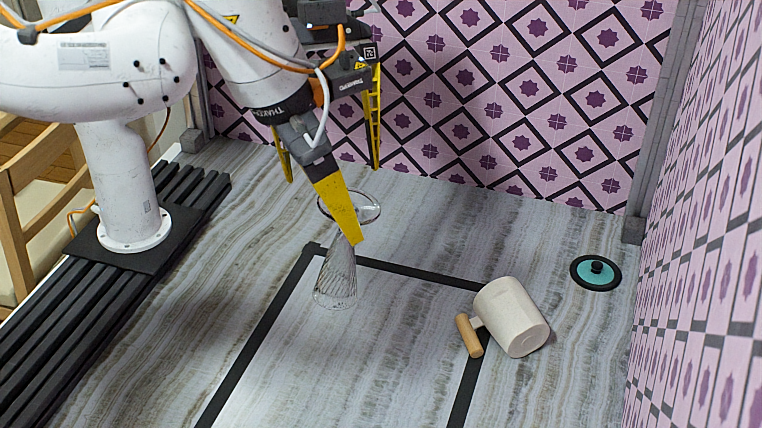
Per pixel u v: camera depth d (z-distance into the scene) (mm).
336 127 1588
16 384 1130
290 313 1296
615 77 1335
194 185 1519
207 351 1231
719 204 700
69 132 1757
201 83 1612
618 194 1472
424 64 1437
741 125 674
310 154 709
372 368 1207
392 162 1597
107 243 1343
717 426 524
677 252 916
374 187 1563
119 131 1218
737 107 714
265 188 1558
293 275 1366
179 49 588
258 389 1175
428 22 1384
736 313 539
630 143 1401
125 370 1201
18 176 1621
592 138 1419
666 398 766
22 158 1616
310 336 1257
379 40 1437
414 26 1397
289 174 850
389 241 1437
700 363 630
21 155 1614
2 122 1897
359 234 821
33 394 1120
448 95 1460
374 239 1441
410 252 1414
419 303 1316
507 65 1385
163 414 1139
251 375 1195
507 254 1412
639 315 1203
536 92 1399
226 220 1480
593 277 1356
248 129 1666
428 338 1256
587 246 1430
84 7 573
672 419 706
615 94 1354
